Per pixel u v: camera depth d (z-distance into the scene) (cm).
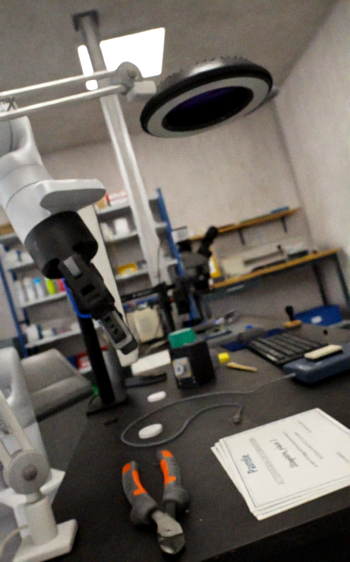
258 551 38.0
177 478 49.7
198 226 468.7
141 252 461.6
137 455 67.0
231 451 57.7
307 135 425.8
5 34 256.2
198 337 186.2
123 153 259.4
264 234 475.6
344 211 398.2
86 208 81.4
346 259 420.0
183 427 72.8
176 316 259.8
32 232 50.7
